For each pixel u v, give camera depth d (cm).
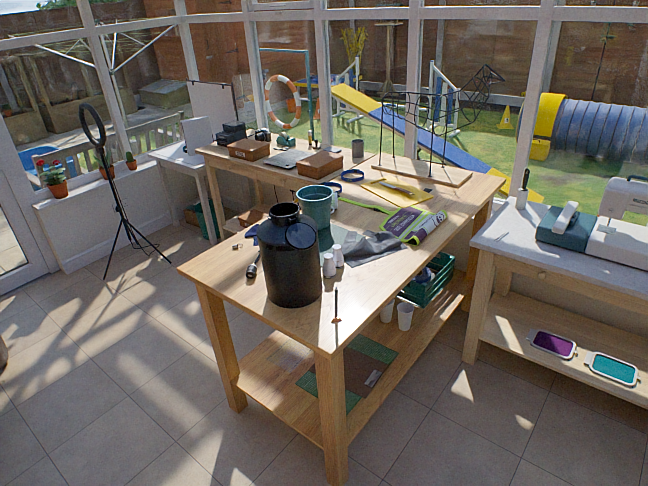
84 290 313.8
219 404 219.6
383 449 192.6
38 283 325.3
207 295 173.4
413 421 204.1
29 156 560.7
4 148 285.3
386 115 428.8
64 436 207.0
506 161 478.5
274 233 132.4
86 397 227.6
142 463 193.0
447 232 180.8
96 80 806.6
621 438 187.6
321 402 151.2
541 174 442.5
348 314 140.1
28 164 561.1
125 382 235.5
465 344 227.7
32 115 667.7
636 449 182.4
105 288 314.4
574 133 456.6
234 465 190.1
